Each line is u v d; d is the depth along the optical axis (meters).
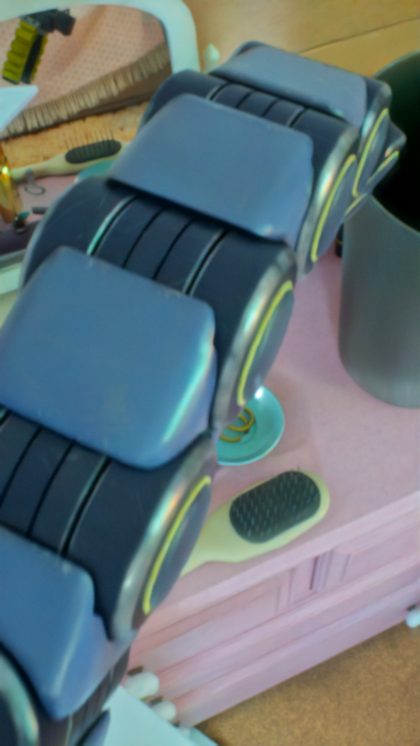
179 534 0.159
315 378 0.793
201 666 0.876
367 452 0.737
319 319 0.841
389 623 1.208
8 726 0.149
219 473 0.732
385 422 0.756
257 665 1.032
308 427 0.758
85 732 0.196
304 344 0.821
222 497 0.717
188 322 0.160
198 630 0.736
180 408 0.157
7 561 0.153
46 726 0.155
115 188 0.180
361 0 0.867
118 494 0.152
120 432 0.154
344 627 1.069
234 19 0.815
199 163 0.183
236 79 0.215
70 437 0.159
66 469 0.154
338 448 0.741
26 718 0.150
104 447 0.155
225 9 0.801
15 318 0.165
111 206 0.174
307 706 1.307
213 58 0.707
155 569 0.157
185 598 0.660
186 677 0.878
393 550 0.826
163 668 0.848
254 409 0.763
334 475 0.724
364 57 0.937
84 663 0.154
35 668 0.152
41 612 0.152
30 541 0.154
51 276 0.166
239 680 1.036
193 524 0.166
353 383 0.787
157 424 0.155
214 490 0.722
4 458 0.156
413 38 0.947
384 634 1.373
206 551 0.666
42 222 0.172
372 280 0.601
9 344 0.162
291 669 1.147
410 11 0.910
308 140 0.191
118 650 0.177
